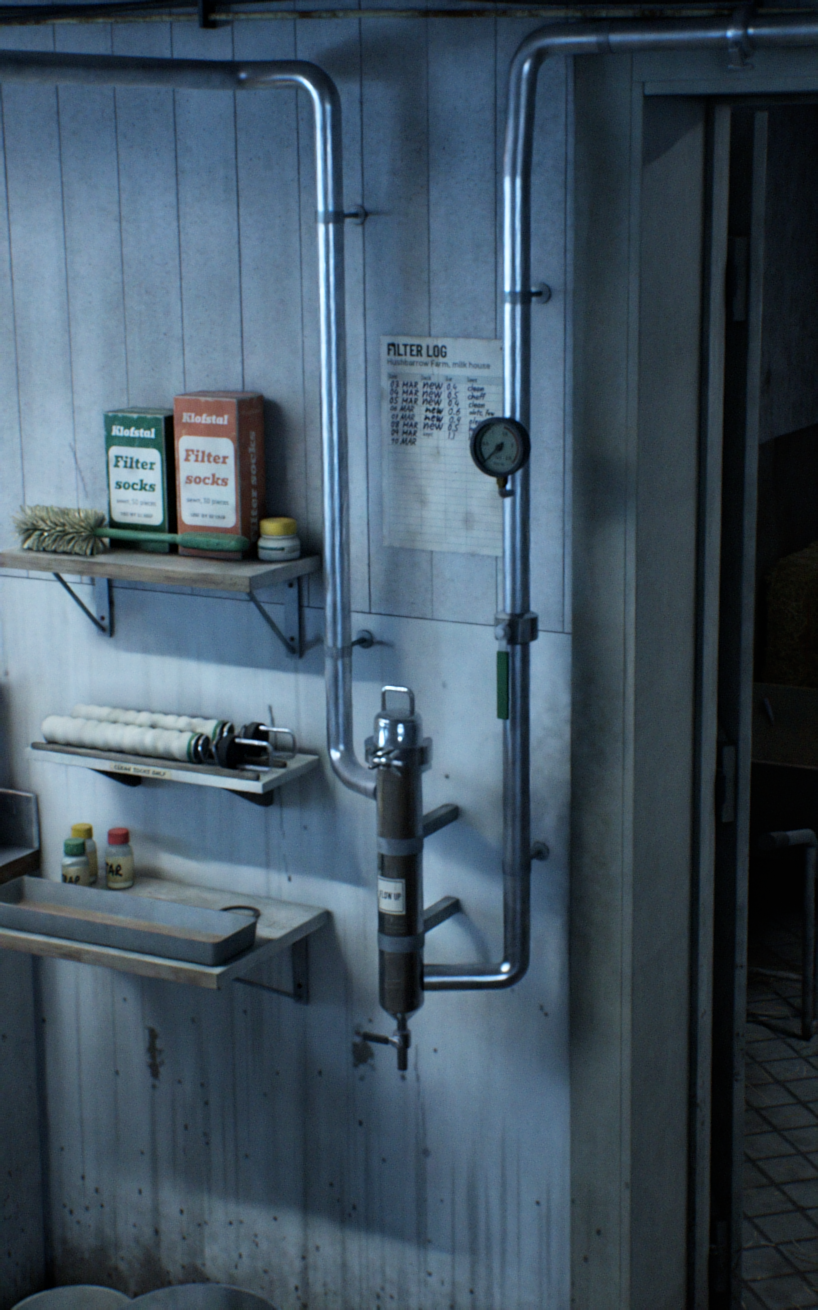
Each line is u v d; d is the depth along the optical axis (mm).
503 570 2992
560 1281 3281
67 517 3223
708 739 3258
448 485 3104
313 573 3243
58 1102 3681
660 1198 3290
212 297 3232
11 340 3418
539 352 3003
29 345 3405
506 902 3088
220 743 3215
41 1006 3658
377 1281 3440
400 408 3116
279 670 3306
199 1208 3581
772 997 5328
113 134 3258
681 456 3092
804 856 4953
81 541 3211
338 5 3045
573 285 2961
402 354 3098
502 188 2885
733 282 3175
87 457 3395
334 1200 3450
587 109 2896
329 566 3116
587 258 2935
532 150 2879
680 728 3188
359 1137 3404
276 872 3381
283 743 3329
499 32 2941
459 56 2975
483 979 3100
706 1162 3454
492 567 3101
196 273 3237
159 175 3234
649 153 2892
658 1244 3300
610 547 3001
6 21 3270
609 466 2978
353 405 3155
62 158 3308
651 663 3068
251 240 3182
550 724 3107
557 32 2831
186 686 3393
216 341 3243
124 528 3272
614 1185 3195
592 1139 3197
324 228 3014
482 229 3008
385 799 3036
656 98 2895
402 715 3019
